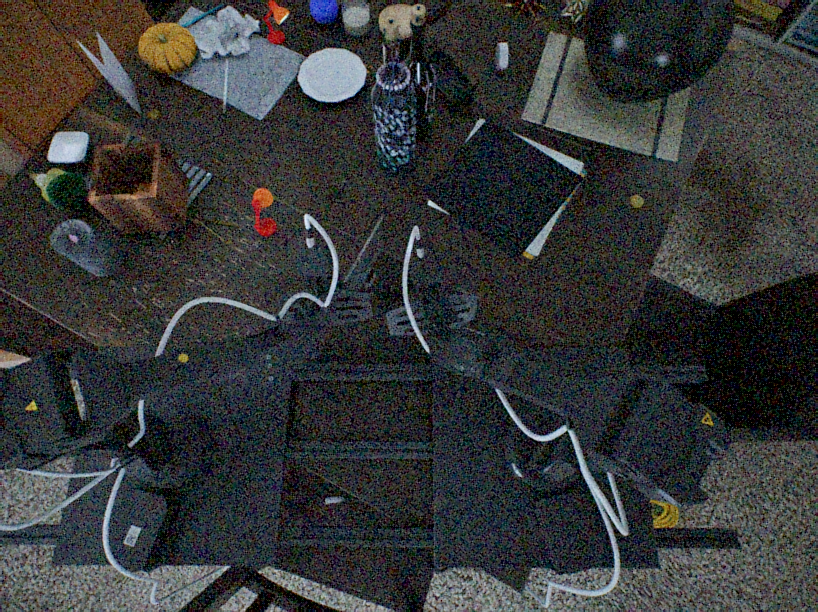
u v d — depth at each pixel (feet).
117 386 1.679
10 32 6.243
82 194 3.459
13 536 2.772
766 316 3.667
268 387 3.012
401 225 3.518
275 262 3.423
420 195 3.600
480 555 2.702
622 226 3.510
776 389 3.225
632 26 3.104
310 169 3.677
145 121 3.826
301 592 5.364
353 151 3.729
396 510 2.889
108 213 3.212
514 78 3.959
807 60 7.758
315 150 3.733
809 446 5.865
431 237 3.485
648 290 4.325
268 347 2.034
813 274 3.415
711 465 5.795
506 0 4.243
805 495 5.684
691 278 6.588
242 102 3.868
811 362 3.105
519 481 2.801
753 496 5.681
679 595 5.348
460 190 3.601
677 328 4.212
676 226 6.850
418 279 2.410
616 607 5.311
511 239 3.466
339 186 3.627
